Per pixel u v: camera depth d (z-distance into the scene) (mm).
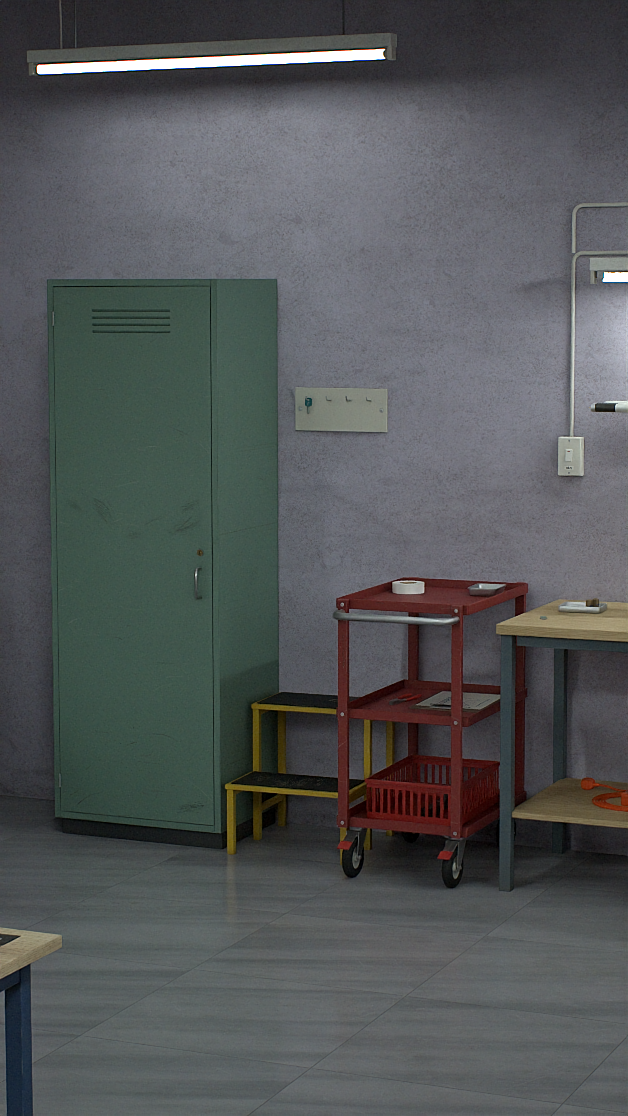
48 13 7893
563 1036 5610
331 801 7785
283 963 6222
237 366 7407
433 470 7515
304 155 7577
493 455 7428
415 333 7489
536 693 7456
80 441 7497
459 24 7321
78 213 7929
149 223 7826
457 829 6943
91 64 7278
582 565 7349
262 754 7713
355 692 7708
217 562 7349
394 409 7546
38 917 6683
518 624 6838
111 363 7422
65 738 7638
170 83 7740
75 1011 5815
